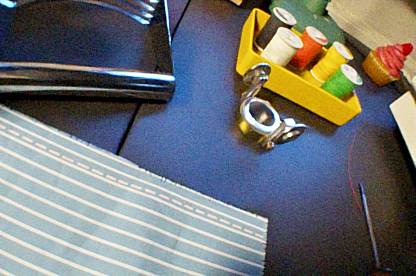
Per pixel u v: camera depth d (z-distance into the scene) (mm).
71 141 131
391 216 212
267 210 160
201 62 220
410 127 266
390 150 281
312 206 178
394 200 228
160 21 186
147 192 131
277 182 177
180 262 120
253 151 185
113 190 126
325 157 217
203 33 248
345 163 225
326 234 169
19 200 105
